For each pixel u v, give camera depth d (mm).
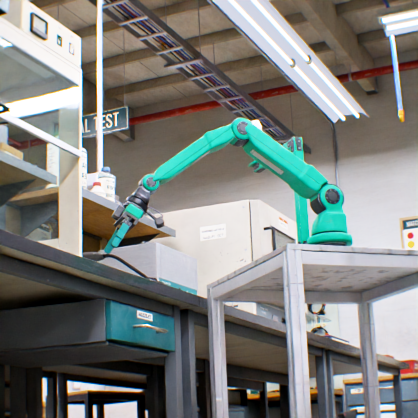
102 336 2518
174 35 5977
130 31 5858
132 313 2632
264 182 8478
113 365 4244
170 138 9000
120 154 9201
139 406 5486
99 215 3667
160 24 5803
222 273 3953
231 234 3976
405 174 7934
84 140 9423
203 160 8794
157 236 4038
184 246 4057
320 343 4085
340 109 7250
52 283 2321
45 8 6956
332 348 4300
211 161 8755
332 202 2853
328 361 4309
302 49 6157
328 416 4171
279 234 4232
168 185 8891
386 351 7657
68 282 2387
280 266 2509
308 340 3959
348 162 8180
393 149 8031
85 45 7825
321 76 6491
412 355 7557
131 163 9123
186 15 7379
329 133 8318
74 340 2552
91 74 8417
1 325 2668
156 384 4573
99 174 4074
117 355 2765
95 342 2613
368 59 8082
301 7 6587
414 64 7323
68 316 2578
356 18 7528
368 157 8111
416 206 7830
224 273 3949
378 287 3065
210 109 8887
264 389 5882
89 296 2729
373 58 8300
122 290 2639
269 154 2840
